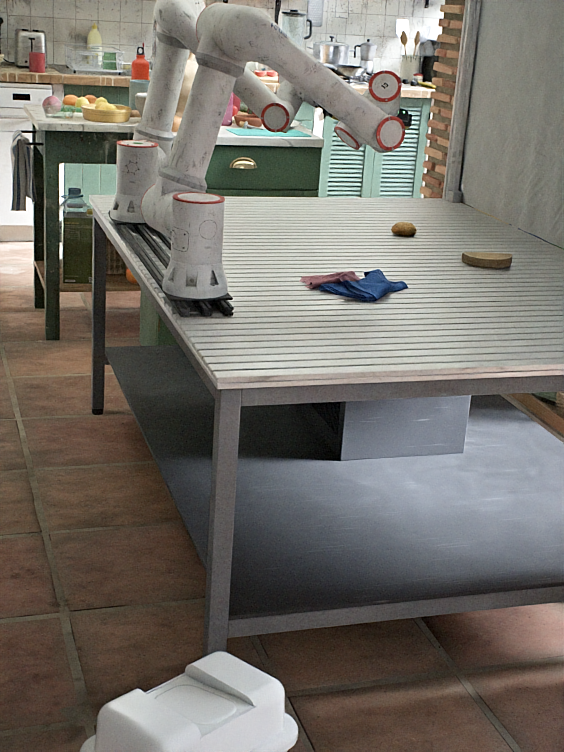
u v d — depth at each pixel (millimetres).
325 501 2831
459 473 3051
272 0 6688
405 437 3112
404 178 6711
